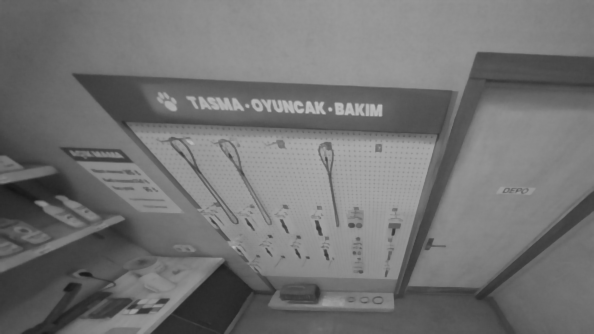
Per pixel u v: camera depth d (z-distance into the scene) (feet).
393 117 2.419
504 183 3.575
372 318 6.611
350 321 6.489
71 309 3.695
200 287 4.778
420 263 5.817
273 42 2.034
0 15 1.909
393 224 3.604
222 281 5.529
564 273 4.570
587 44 2.018
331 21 1.914
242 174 2.961
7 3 1.849
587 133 2.876
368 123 2.476
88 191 3.606
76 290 3.640
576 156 3.155
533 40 2.000
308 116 2.422
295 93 2.236
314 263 5.387
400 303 7.170
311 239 4.537
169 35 2.003
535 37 1.983
